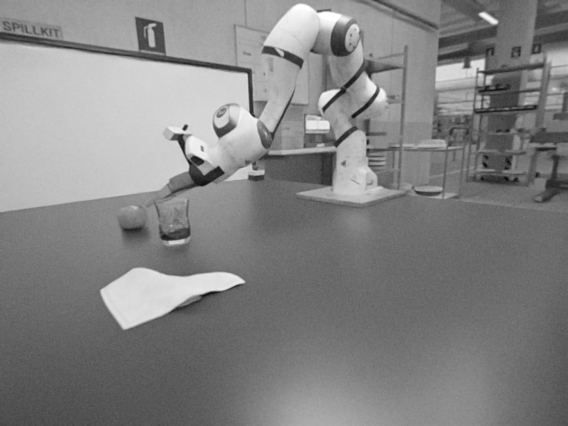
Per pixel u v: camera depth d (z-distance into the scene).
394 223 0.888
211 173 0.777
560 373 0.324
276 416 0.285
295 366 0.346
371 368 0.340
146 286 0.522
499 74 6.230
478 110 6.133
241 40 2.802
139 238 0.812
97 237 0.829
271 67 0.837
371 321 0.426
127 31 2.216
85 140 1.325
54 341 0.399
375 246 0.710
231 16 2.717
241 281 0.549
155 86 1.486
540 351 0.358
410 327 0.410
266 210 1.084
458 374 0.328
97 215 1.076
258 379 0.329
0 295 0.524
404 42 4.532
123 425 0.279
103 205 1.241
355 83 1.083
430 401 0.296
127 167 1.455
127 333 0.413
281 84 0.862
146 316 0.449
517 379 0.319
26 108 1.179
